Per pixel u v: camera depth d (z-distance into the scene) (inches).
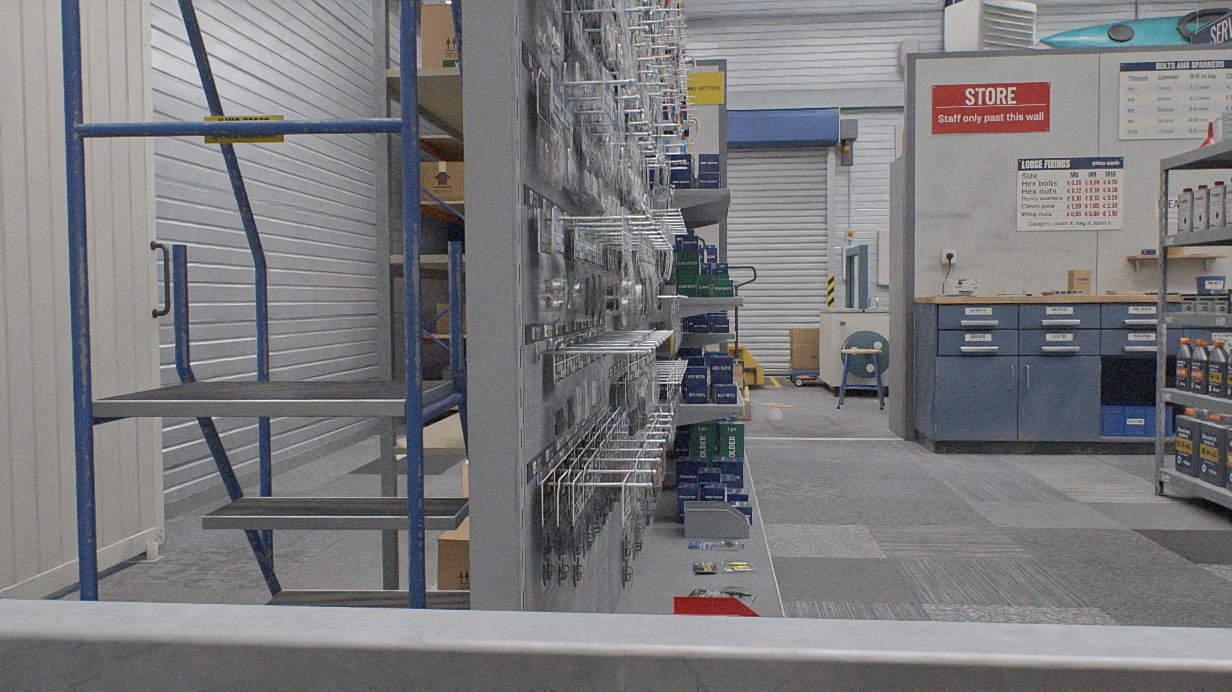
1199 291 223.71
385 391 61.36
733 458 151.06
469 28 45.84
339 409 56.74
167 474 158.99
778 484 185.53
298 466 209.69
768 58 445.54
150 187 135.71
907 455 218.56
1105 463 206.03
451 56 91.20
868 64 441.30
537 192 51.27
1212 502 166.29
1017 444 219.35
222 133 56.13
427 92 93.48
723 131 241.39
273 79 198.37
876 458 214.80
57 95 116.71
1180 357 167.88
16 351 109.64
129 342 131.06
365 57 251.83
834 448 229.63
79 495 57.20
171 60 160.62
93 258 123.93
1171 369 232.45
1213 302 159.94
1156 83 230.75
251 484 188.10
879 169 442.82
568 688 10.06
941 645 9.94
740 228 447.59
